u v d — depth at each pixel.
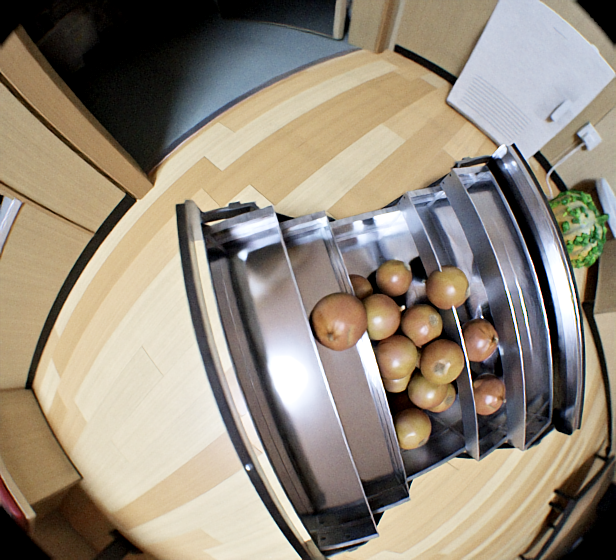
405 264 0.405
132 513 0.299
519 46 0.194
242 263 0.303
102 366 0.415
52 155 0.203
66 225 0.333
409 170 0.524
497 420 0.294
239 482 0.368
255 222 0.298
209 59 0.671
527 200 0.231
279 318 0.289
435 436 0.386
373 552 0.298
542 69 0.193
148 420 0.393
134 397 0.404
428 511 0.333
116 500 0.305
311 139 0.541
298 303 0.293
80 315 0.441
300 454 0.250
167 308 0.451
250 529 0.328
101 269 0.469
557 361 0.214
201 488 0.357
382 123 0.560
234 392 0.417
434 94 0.613
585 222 0.284
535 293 0.258
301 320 0.289
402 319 0.356
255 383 0.271
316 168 0.520
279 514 0.135
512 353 0.245
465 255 0.354
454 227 0.363
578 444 0.299
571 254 0.358
